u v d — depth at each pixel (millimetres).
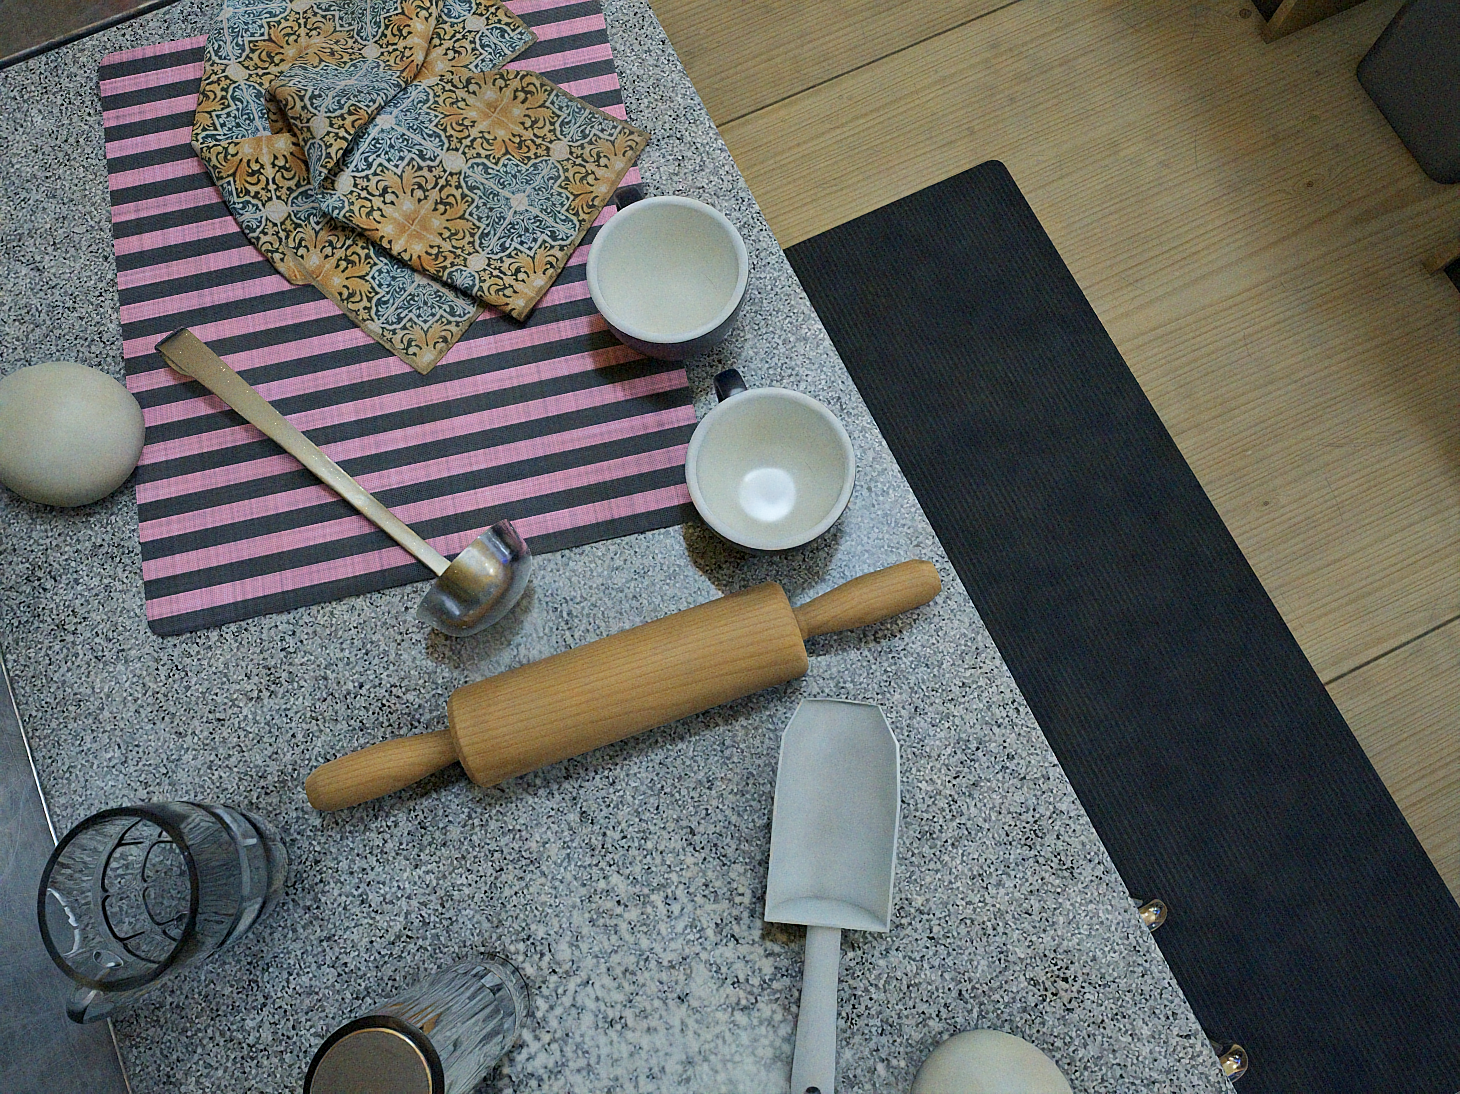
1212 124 1697
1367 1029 1360
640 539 609
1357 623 1494
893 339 1606
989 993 546
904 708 583
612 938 555
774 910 532
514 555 546
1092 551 1521
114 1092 529
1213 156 1682
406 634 597
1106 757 1449
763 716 583
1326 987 1373
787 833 543
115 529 614
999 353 1599
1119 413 1573
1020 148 1690
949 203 1663
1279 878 1407
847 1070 538
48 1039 502
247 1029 546
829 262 1640
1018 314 1614
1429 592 1504
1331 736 1452
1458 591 1504
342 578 603
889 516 611
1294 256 1637
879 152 1691
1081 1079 536
